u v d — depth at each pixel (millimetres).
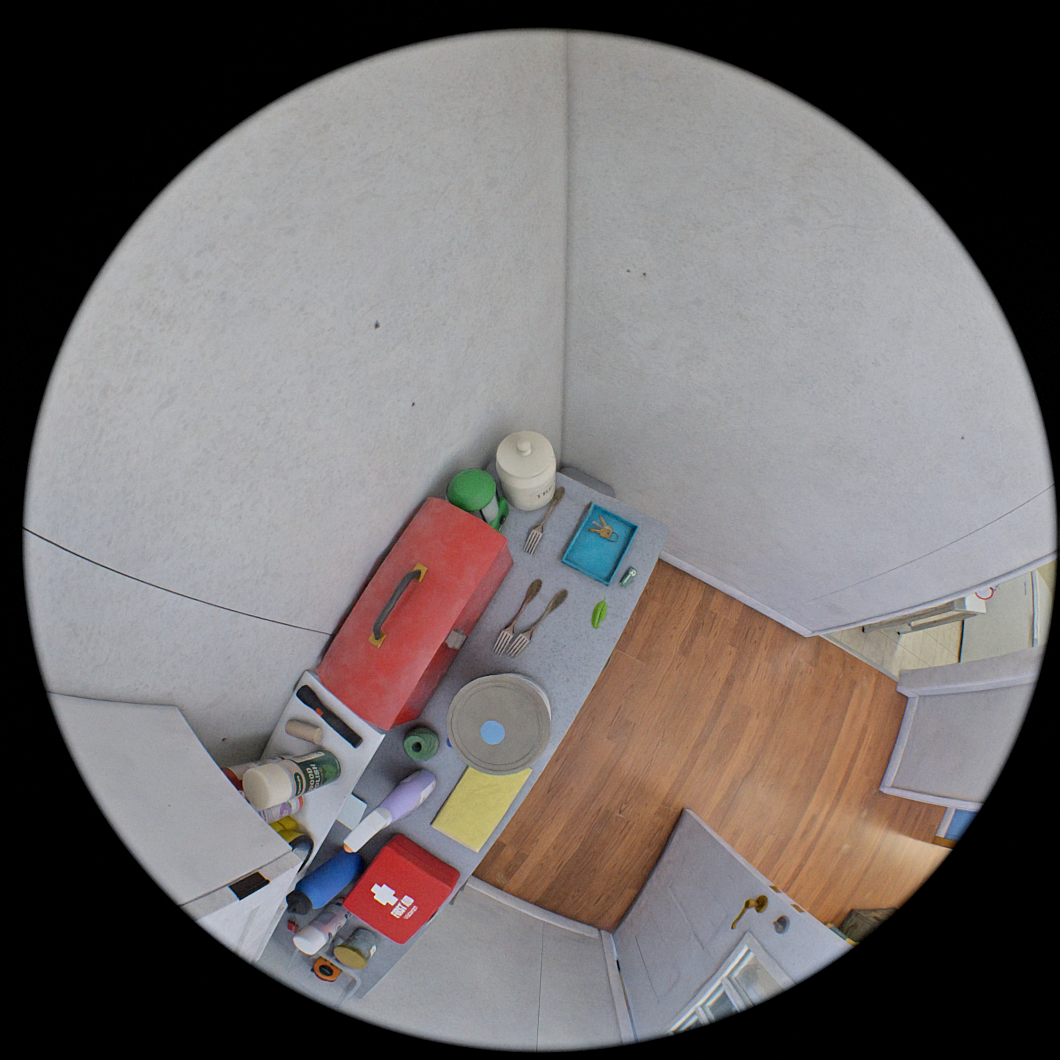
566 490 860
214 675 366
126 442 172
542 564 795
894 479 655
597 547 801
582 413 1230
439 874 503
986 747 641
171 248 119
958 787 687
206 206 120
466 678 711
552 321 829
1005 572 483
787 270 456
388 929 420
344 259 289
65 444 108
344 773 511
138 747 183
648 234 551
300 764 420
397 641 562
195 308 177
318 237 242
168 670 283
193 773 229
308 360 332
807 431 750
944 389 388
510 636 728
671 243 546
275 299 249
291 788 368
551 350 920
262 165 132
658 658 1718
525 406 966
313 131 140
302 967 348
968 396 346
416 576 588
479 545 630
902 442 564
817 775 1390
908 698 1461
